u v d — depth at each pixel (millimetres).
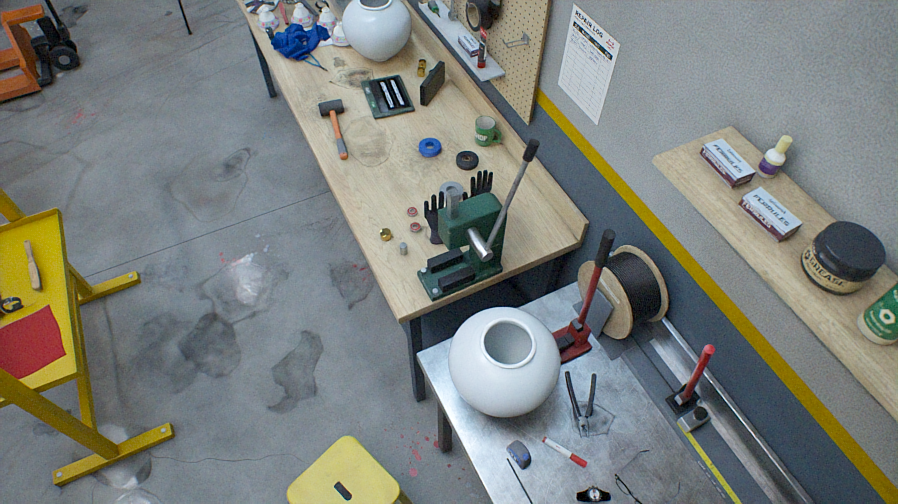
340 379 2638
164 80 3888
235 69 3970
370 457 1801
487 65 2063
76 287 2656
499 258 1883
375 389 2614
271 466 2399
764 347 1388
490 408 1458
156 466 2384
